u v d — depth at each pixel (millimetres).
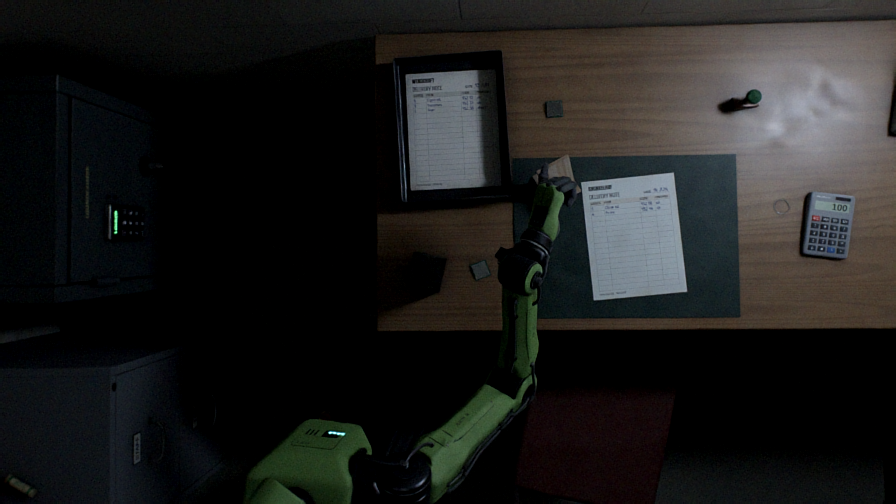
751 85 1505
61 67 1826
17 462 1605
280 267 2308
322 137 2315
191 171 2237
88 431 1599
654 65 1518
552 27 1542
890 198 1481
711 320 1492
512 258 1232
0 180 1558
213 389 2184
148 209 1954
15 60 1754
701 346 2225
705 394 2219
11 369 1614
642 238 1504
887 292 1474
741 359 2216
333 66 1851
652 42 1520
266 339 2302
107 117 1752
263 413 2294
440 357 2018
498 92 1530
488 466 2248
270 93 2166
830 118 1494
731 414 2212
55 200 1550
